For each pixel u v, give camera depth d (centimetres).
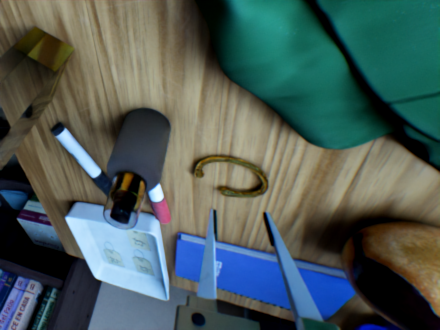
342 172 24.2
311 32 14.8
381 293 22.4
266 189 27.8
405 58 13.7
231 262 37.4
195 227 37.5
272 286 37.3
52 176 43.4
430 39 12.8
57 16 25.1
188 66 23.4
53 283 82.2
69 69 28.5
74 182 42.0
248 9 15.1
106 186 36.7
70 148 34.4
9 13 26.9
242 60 17.1
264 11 15.1
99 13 23.4
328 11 13.9
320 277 32.4
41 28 26.6
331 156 23.6
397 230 23.2
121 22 23.2
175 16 21.2
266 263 34.6
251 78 17.8
